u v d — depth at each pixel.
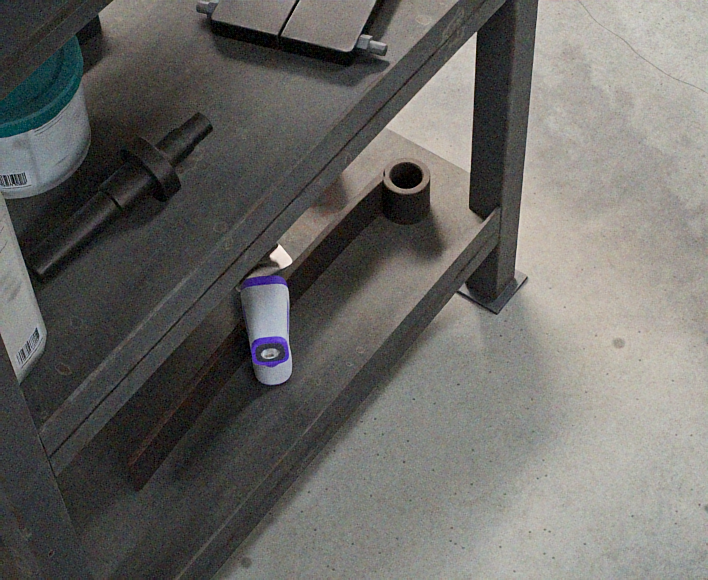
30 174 1.191
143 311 1.151
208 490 1.473
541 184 1.840
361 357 1.550
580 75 1.933
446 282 1.586
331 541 1.595
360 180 1.671
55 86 1.153
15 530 1.119
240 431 1.508
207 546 1.409
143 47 1.296
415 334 1.586
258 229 1.183
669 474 1.627
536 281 1.765
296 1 1.297
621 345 1.716
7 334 1.065
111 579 1.425
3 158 1.169
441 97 1.918
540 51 1.956
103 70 1.283
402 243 1.625
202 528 1.452
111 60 1.289
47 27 0.820
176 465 1.489
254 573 1.578
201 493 1.472
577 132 1.883
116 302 1.156
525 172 1.851
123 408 1.524
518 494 1.619
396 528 1.602
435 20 1.263
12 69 0.847
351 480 1.633
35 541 1.128
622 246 1.789
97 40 1.302
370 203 1.613
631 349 1.713
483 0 1.315
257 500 1.454
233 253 1.168
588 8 1.996
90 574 1.233
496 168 1.568
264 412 1.518
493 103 1.497
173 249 1.181
